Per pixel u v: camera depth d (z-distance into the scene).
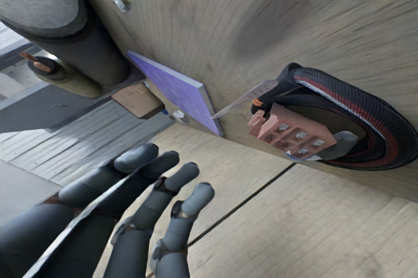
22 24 0.161
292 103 0.069
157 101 0.643
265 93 0.080
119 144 1.855
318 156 0.080
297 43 0.056
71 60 0.227
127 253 0.062
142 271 0.058
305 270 0.086
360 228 0.089
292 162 0.168
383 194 0.097
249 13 0.059
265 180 0.166
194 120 0.443
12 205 1.262
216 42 0.087
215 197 0.187
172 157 0.091
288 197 0.133
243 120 0.163
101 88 0.340
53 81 0.235
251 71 0.087
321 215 0.106
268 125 0.069
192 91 0.175
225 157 0.269
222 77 0.116
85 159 1.776
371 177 0.092
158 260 0.067
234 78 0.106
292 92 0.074
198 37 0.095
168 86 0.248
